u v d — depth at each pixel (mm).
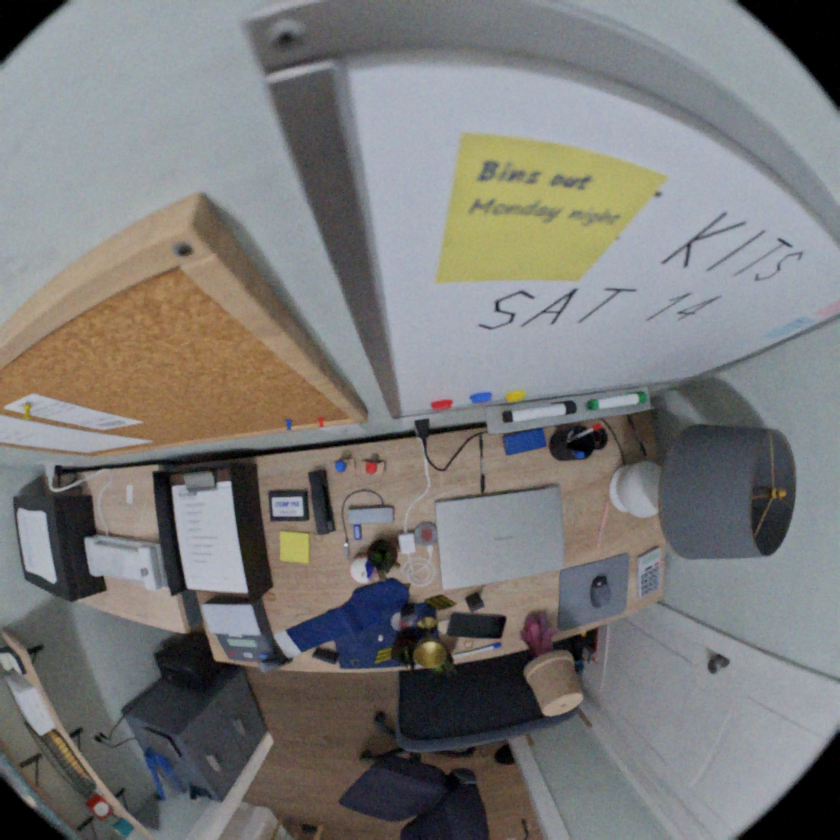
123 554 602
